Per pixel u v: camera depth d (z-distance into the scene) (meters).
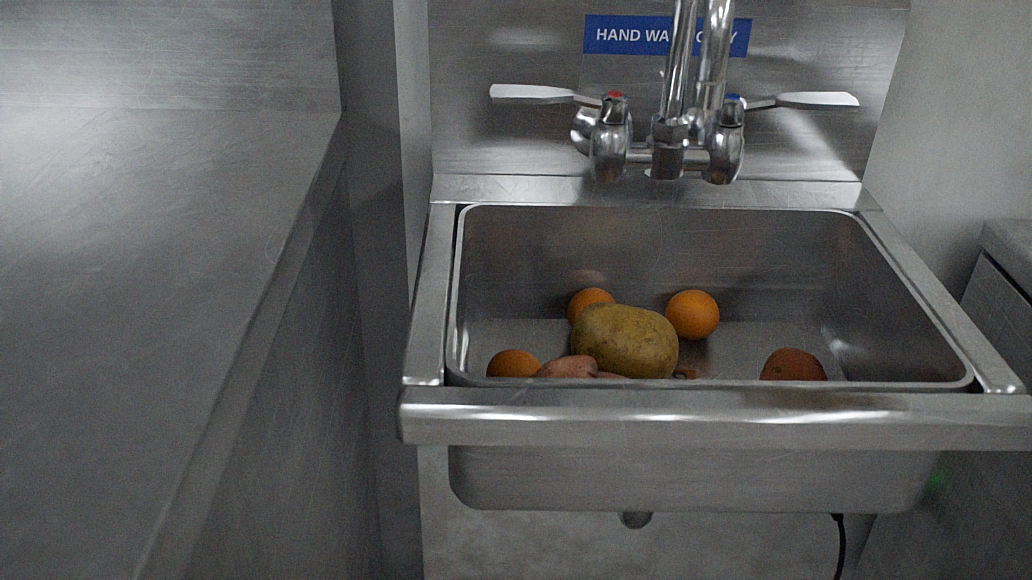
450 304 0.622
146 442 0.413
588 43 0.743
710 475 0.599
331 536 0.795
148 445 0.411
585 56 0.750
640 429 0.532
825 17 0.734
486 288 0.810
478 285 0.806
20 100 0.777
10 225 0.591
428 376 0.550
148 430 0.420
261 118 0.771
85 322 0.496
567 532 1.166
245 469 0.515
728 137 0.714
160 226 0.596
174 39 0.748
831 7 0.729
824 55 0.753
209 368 0.463
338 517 0.830
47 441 0.411
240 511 0.507
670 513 1.147
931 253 0.918
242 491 0.510
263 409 0.554
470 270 0.788
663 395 0.541
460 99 0.771
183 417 0.429
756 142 0.799
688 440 0.538
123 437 0.415
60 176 0.658
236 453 0.497
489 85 0.764
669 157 0.720
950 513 0.879
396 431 0.537
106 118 0.761
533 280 0.806
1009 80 0.809
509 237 0.779
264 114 0.780
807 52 0.751
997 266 0.810
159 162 0.685
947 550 0.884
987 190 0.876
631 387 0.552
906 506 0.621
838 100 0.706
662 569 1.214
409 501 1.126
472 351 0.781
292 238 0.601
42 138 0.719
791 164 0.813
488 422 0.527
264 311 0.531
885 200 0.881
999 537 0.794
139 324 0.496
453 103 0.773
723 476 0.600
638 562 1.204
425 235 0.711
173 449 0.409
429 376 0.550
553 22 0.733
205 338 0.486
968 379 0.564
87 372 0.457
